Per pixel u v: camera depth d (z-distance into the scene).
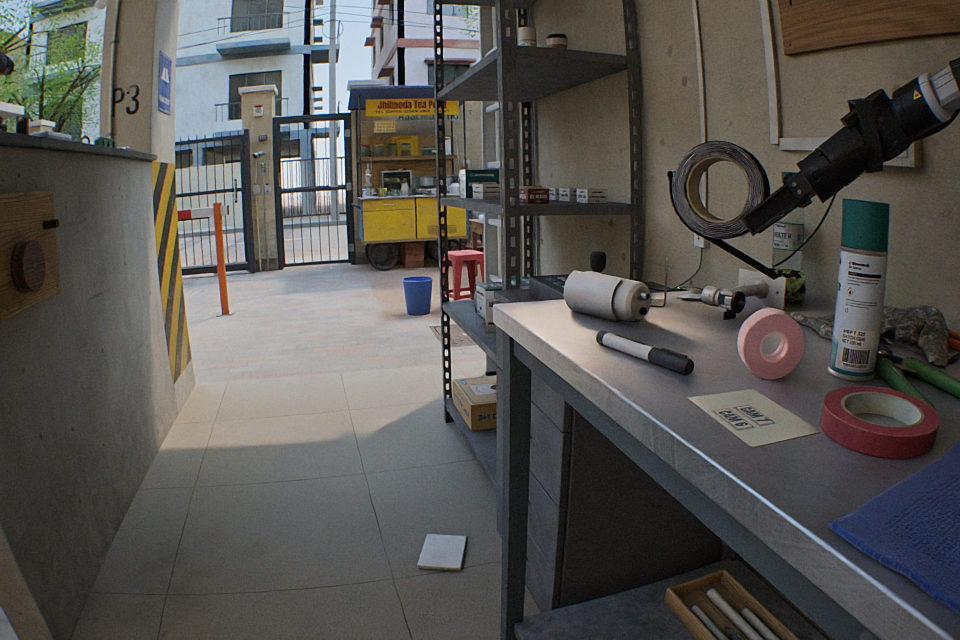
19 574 0.885
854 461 0.342
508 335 0.876
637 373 0.567
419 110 6.433
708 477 0.378
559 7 1.936
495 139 2.822
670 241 1.455
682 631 0.927
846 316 0.495
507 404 0.906
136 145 2.235
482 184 1.965
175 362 2.580
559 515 1.104
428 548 1.560
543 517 1.190
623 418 0.507
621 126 1.636
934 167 0.636
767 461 0.364
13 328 1.052
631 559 1.174
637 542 1.166
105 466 1.541
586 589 1.163
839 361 0.508
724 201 1.211
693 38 1.216
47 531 1.065
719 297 0.781
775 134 0.992
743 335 0.527
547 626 0.990
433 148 7.176
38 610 0.910
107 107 2.155
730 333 0.699
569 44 1.904
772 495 0.319
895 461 0.329
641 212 1.552
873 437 0.342
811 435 0.394
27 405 1.087
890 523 0.254
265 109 6.677
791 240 0.918
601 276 0.785
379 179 7.177
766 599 0.969
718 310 0.827
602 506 1.117
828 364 0.555
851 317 0.490
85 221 1.534
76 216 1.460
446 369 2.474
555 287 1.222
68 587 1.093
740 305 0.757
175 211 2.714
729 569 1.093
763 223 0.604
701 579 1.027
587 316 0.811
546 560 1.188
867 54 0.722
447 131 7.376
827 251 0.911
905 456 0.329
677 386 0.525
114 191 1.802
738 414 0.448
